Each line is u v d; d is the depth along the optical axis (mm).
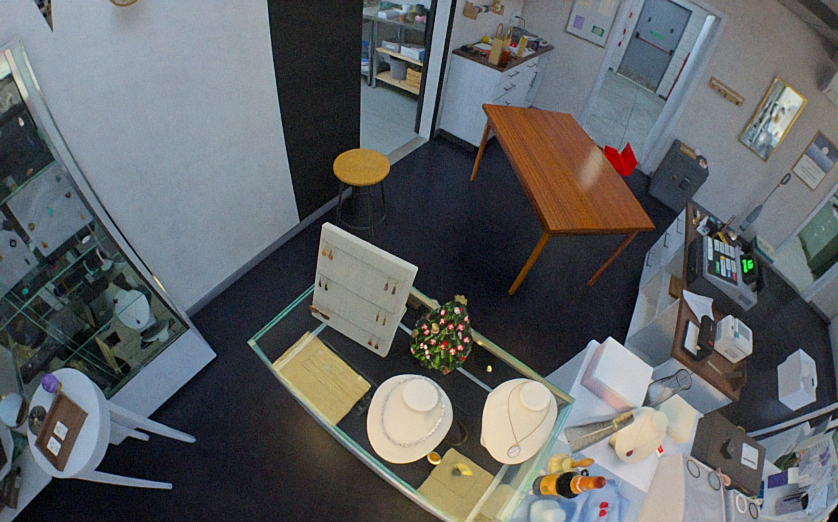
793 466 592
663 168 2915
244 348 1737
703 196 2969
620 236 2622
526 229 2549
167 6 849
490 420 562
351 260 629
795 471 490
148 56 908
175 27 928
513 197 2777
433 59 2604
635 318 1966
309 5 1349
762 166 2272
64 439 610
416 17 3225
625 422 633
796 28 1308
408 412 528
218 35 1096
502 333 1963
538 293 2173
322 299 713
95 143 900
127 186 1111
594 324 2042
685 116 2682
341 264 645
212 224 1638
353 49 1761
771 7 1401
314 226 2366
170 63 1000
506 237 2473
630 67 5715
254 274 2059
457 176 2876
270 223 2036
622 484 684
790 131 1858
